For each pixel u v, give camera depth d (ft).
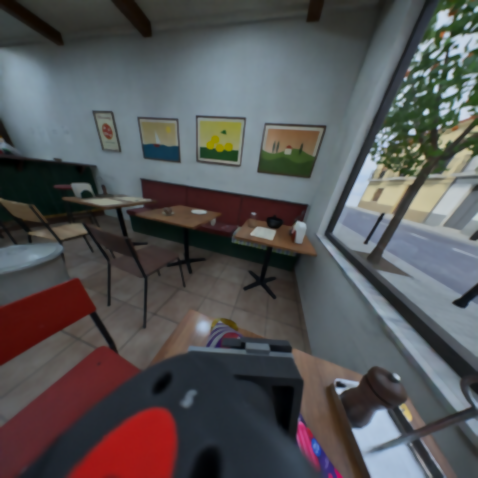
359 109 3.973
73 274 4.880
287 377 0.343
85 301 1.664
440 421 0.652
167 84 6.281
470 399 0.585
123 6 4.683
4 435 1.229
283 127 5.747
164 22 5.363
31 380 2.489
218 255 7.321
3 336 1.211
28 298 1.304
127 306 4.028
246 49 5.157
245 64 5.323
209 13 4.923
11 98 8.930
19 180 6.865
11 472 1.092
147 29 5.415
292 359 0.397
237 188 7.260
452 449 1.078
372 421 0.950
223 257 7.199
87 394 1.503
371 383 0.824
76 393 1.500
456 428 1.082
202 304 4.412
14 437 1.226
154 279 5.149
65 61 7.104
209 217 5.225
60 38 6.521
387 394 0.758
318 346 3.263
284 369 0.363
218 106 6.084
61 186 7.005
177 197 8.148
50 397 1.453
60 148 9.454
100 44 6.381
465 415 0.589
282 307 4.701
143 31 5.449
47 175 7.657
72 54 6.880
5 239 6.261
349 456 0.818
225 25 5.061
